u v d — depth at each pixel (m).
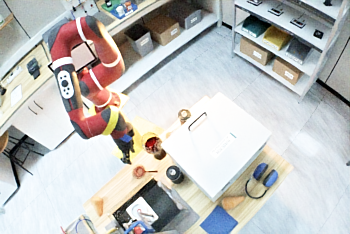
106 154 2.083
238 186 1.041
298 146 1.858
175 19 2.677
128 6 1.747
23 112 1.572
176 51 2.700
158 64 2.623
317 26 1.551
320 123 1.935
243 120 0.971
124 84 2.320
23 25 1.577
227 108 1.015
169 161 1.161
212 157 0.902
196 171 0.880
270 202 1.646
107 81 1.103
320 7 1.204
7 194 1.795
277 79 2.125
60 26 0.701
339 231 1.374
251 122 0.960
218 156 0.901
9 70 1.710
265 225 1.552
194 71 2.484
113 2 1.958
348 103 1.950
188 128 0.957
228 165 0.874
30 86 1.510
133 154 2.035
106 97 1.299
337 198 1.534
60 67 0.715
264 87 2.245
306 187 1.651
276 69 2.105
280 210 1.595
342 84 1.892
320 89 2.135
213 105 1.034
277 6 1.738
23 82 1.563
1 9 1.276
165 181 1.099
